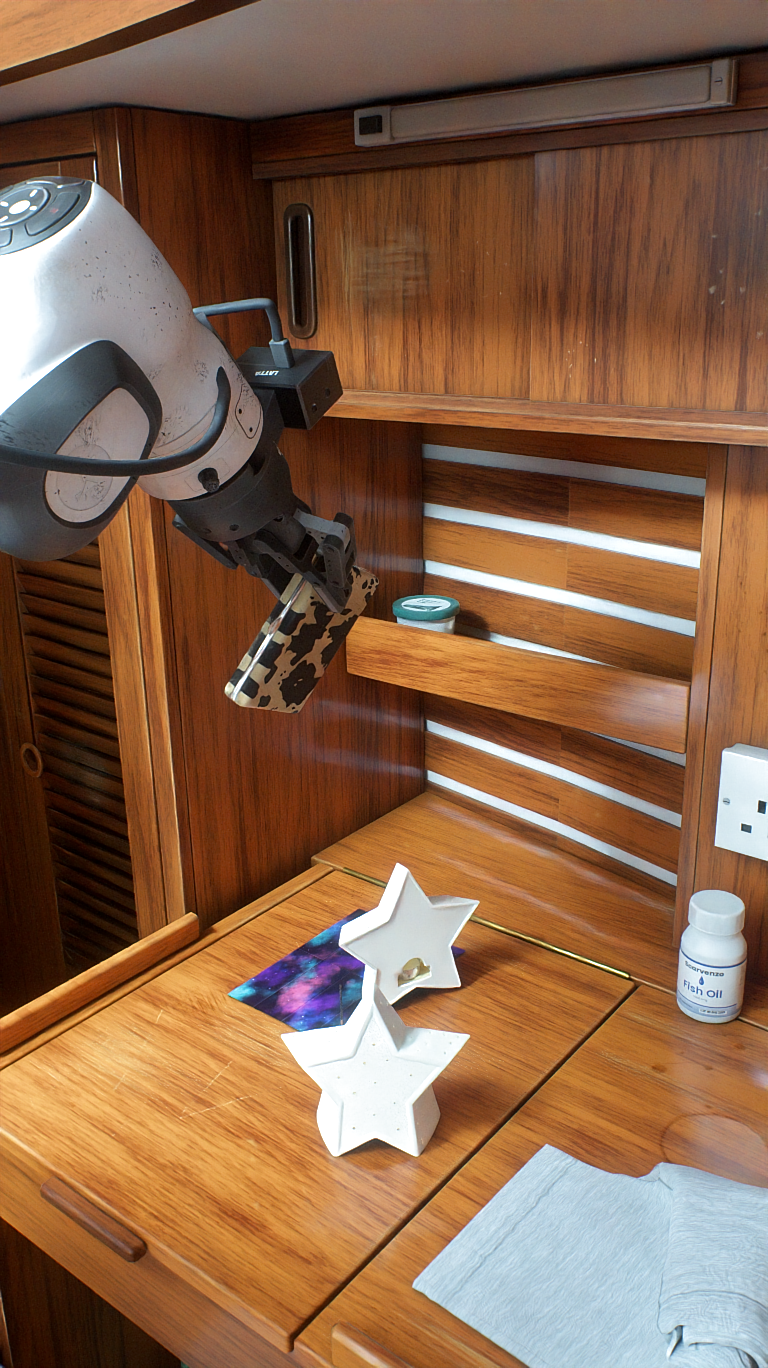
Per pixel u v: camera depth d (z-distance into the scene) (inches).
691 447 38.96
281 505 27.72
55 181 21.38
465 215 34.76
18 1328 38.17
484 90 32.44
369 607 48.10
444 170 34.79
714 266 29.93
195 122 36.31
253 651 32.11
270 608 43.31
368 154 35.38
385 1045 30.67
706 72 27.96
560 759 47.28
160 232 36.05
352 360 38.92
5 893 50.97
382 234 36.80
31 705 45.58
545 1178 30.28
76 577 41.88
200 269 37.59
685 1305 24.75
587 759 46.07
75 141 35.33
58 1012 37.25
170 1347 30.78
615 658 43.72
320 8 23.04
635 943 41.27
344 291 38.35
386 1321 26.43
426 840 49.23
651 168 30.27
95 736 43.45
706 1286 25.13
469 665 43.33
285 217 38.83
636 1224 28.52
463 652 43.34
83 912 47.57
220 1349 29.12
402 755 52.09
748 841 36.77
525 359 34.80
